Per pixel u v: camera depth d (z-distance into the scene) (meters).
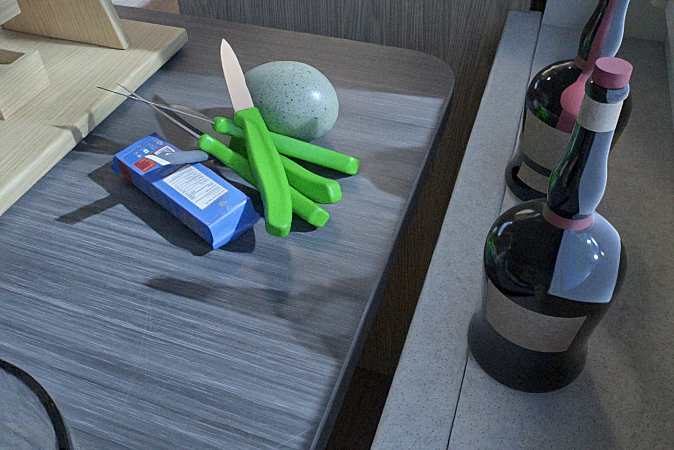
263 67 0.423
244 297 0.344
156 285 0.351
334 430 1.076
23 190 0.400
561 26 0.580
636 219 0.384
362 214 0.393
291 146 0.408
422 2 0.632
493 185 0.410
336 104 0.426
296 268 0.360
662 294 0.340
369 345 1.106
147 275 0.357
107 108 0.465
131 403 0.296
